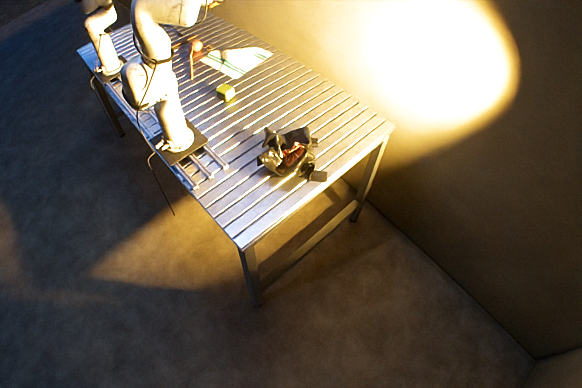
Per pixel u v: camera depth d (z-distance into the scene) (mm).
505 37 837
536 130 921
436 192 1501
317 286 1746
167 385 1451
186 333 1600
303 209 2007
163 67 858
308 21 1511
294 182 1145
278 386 1465
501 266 1376
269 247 1871
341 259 1831
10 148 2328
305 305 1690
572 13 615
